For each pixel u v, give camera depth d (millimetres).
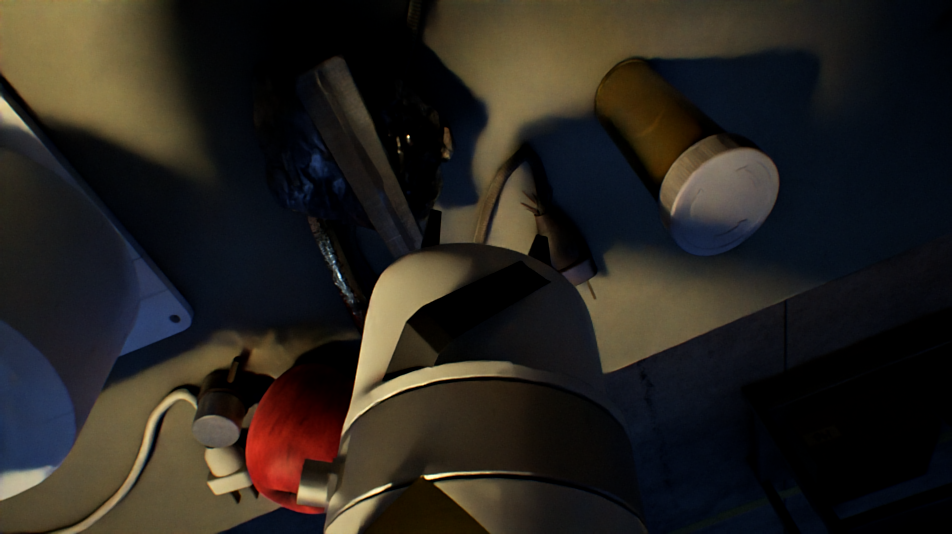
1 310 178
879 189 301
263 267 269
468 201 265
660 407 1730
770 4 232
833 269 331
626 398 1676
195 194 242
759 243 310
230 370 294
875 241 323
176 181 237
